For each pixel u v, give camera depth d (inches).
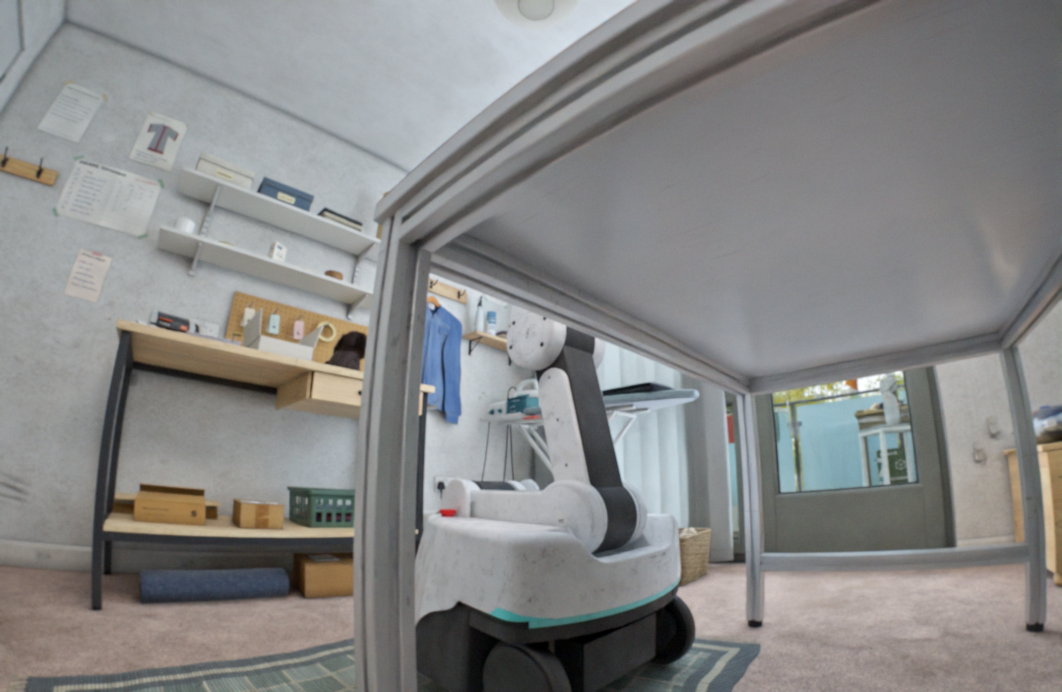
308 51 67.56
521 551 26.40
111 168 54.34
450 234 17.59
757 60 9.03
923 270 22.27
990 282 22.71
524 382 113.05
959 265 21.10
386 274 17.78
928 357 37.18
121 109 55.26
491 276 21.56
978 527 52.66
